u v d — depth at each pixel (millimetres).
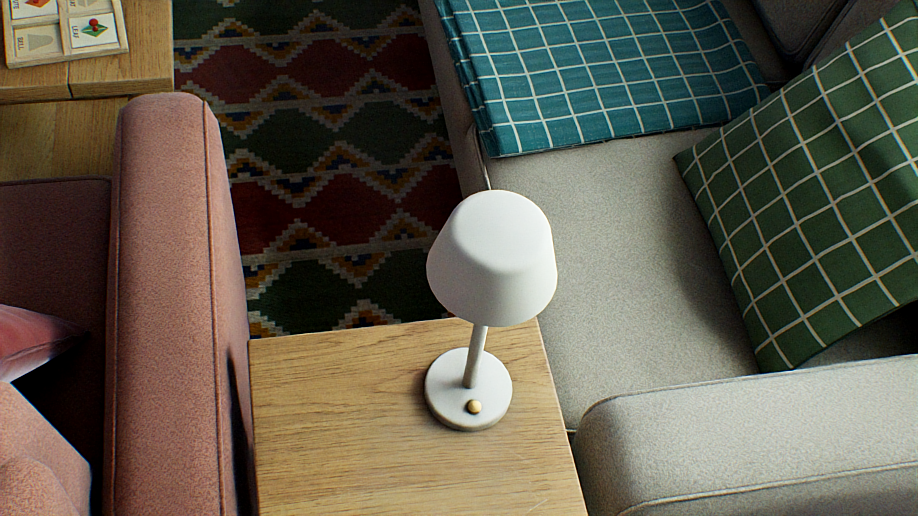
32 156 1829
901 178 1217
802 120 1340
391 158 2066
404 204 1999
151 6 1626
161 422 1048
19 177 1799
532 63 1618
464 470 1068
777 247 1306
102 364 1282
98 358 1284
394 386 1119
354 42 2256
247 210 1956
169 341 1105
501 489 1060
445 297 893
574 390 1311
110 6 1610
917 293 1215
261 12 2286
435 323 1172
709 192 1442
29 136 1856
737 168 1401
